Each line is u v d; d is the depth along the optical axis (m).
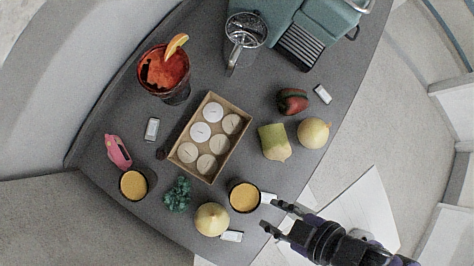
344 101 0.625
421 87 1.845
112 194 0.507
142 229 0.520
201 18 0.557
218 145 0.544
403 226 1.749
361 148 1.648
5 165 0.237
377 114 1.692
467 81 1.260
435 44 1.985
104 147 0.506
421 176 1.805
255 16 0.454
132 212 0.515
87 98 0.438
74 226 0.319
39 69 0.238
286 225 1.508
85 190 0.468
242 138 0.569
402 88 1.773
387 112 1.717
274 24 0.461
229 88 0.566
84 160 0.494
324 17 0.349
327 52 0.621
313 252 0.249
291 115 0.563
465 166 1.736
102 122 0.506
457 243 1.301
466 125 1.627
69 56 0.295
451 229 1.481
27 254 0.168
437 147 1.879
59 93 0.327
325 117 0.612
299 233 0.268
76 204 0.385
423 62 1.882
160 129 0.534
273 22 0.456
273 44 0.550
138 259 0.386
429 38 1.959
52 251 0.219
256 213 0.571
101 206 0.467
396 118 1.739
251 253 0.566
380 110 1.700
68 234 0.286
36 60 0.219
